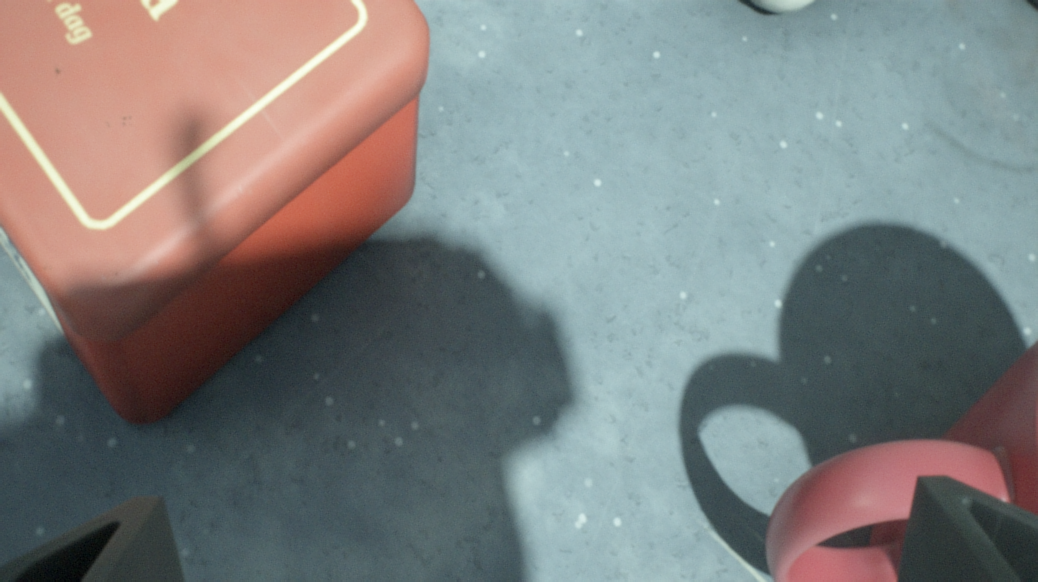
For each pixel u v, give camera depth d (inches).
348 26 11.67
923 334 14.14
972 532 4.14
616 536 12.79
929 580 4.46
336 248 13.20
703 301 14.02
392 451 12.92
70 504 12.34
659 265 14.15
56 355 12.96
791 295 14.17
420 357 13.38
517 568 12.55
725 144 14.92
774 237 14.46
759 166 14.84
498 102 14.82
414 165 13.50
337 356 13.28
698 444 13.30
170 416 12.82
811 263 14.37
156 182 10.77
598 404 13.37
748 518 13.02
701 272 14.17
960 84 15.66
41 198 10.61
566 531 12.76
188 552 12.27
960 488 4.47
